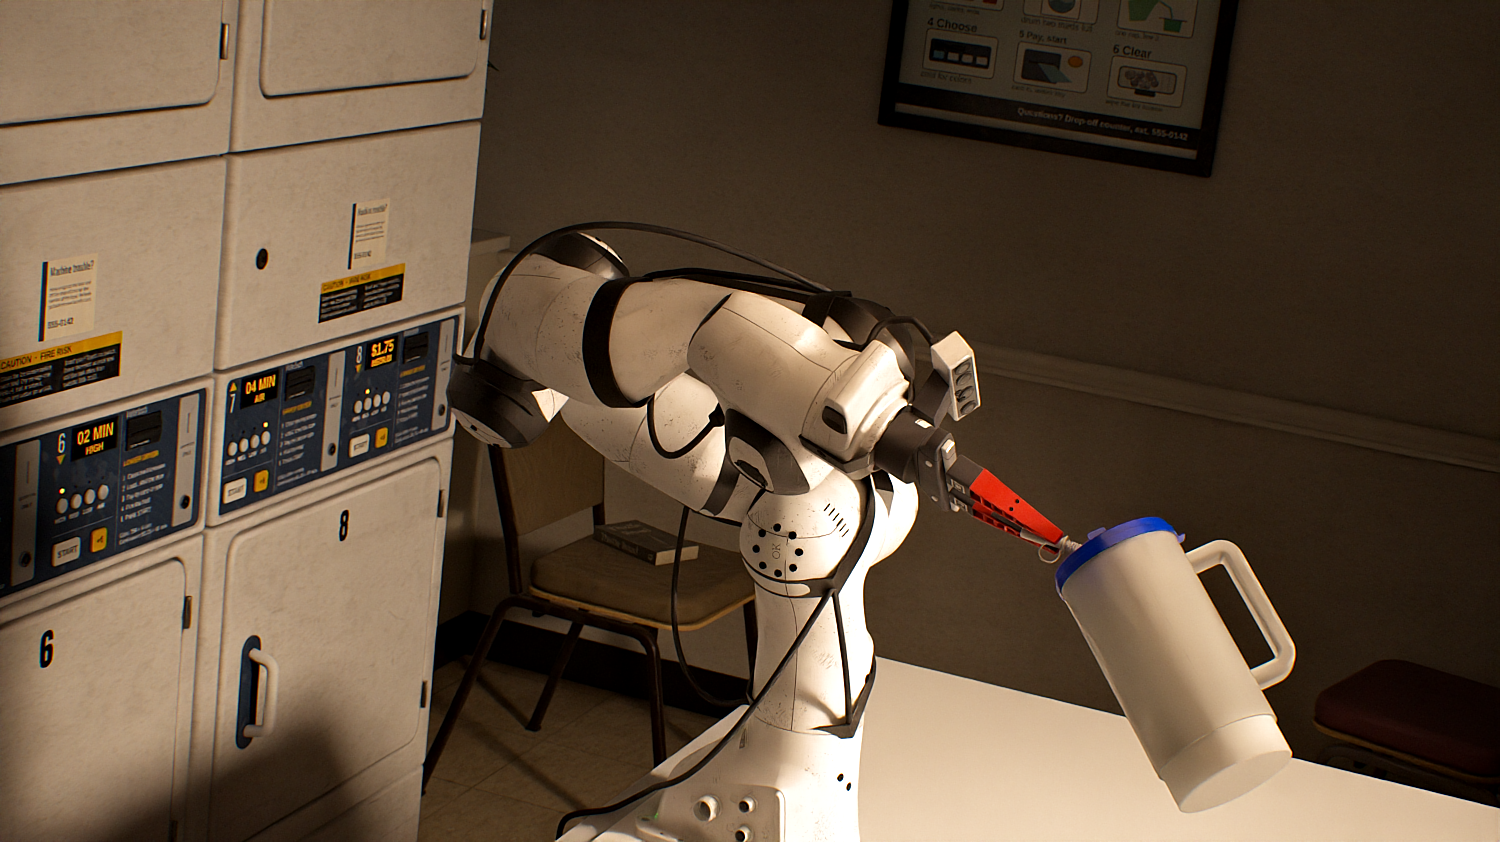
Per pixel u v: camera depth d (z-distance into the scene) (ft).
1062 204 15.722
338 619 12.047
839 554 7.253
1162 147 15.380
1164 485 15.806
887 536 7.556
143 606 10.423
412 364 12.319
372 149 11.500
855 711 7.582
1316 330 15.271
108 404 9.982
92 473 9.949
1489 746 13.672
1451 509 15.163
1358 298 15.142
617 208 16.877
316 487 11.694
